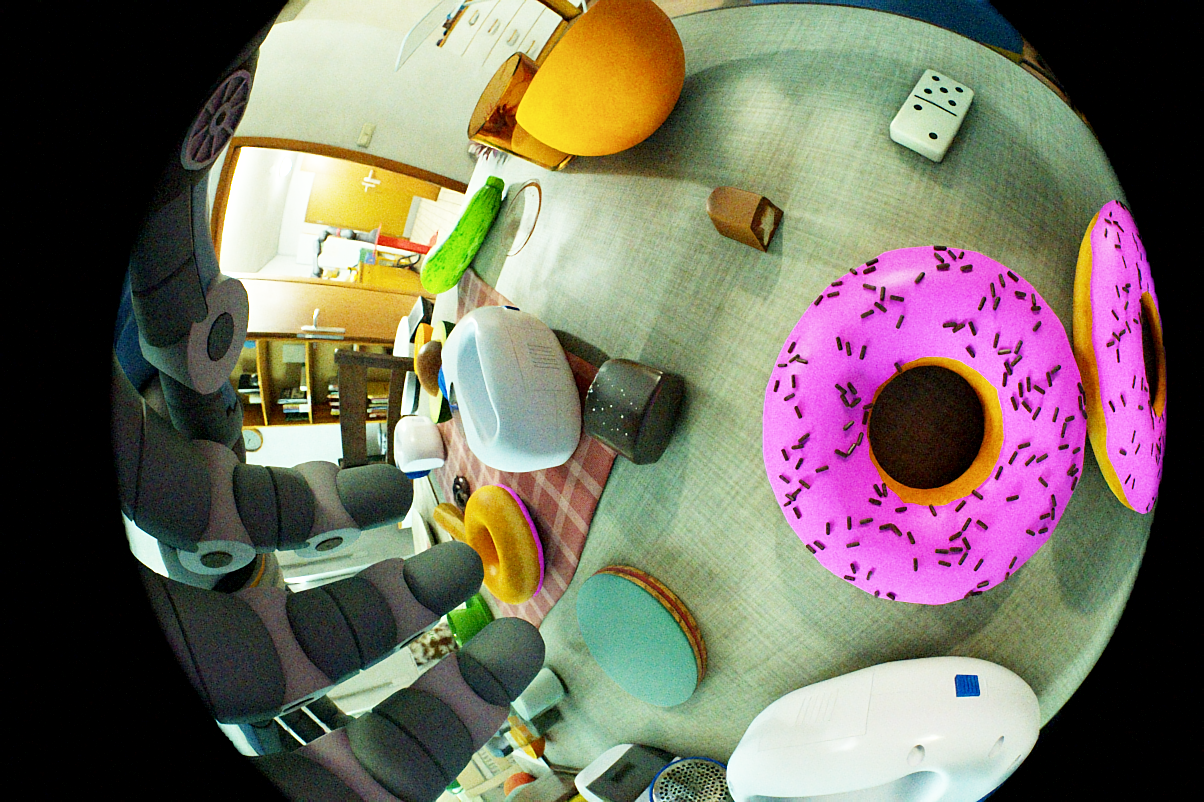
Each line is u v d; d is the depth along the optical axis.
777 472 0.087
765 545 0.118
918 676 0.057
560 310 0.204
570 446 0.167
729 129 0.121
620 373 0.135
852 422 0.072
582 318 0.189
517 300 0.243
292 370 1.450
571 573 0.202
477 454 0.160
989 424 0.056
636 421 0.124
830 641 0.097
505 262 0.260
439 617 0.077
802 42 0.087
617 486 0.172
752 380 0.122
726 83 0.118
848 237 0.095
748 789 0.059
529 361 0.156
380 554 2.266
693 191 0.136
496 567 0.230
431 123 1.317
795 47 0.090
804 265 0.106
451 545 0.095
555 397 0.159
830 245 0.099
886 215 0.084
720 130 0.124
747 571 0.123
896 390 0.088
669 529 0.150
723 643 0.128
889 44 0.060
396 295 1.768
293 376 1.471
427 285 0.313
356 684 1.218
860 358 0.069
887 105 0.073
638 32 0.078
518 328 0.165
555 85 0.092
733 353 0.127
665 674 0.136
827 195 0.097
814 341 0.078
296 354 1.357
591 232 0.184
